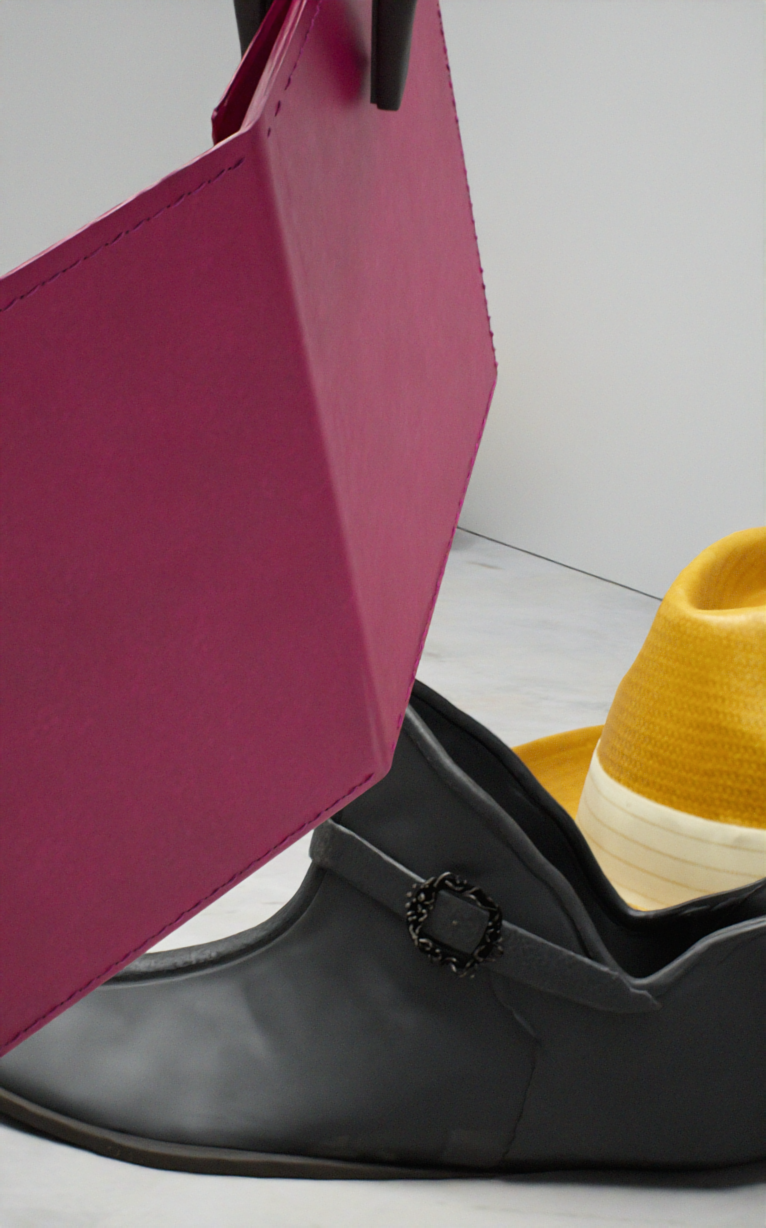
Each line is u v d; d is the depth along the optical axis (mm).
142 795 512
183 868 526
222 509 496
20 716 486
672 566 1529
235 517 499
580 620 1491
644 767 1105
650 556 1540
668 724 1097
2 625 475
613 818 1116
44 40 1539
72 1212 861
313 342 498
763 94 1452
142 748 507
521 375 1598
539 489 1596
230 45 1608
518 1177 904
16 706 485
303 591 517
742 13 1456
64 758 497
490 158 1599
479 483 1631
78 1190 874
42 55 1540
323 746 537
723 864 1085
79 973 520
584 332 1559
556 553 1591
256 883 1120
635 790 1108
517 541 1613
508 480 1613
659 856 1098
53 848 504
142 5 1569
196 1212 867
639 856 1104
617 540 1556
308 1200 880
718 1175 914
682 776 1093
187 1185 883
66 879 509
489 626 1469
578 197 1553
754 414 1477
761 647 1085
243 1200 876
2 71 1529
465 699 1354
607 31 1525
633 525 1547
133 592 491
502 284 1602
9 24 1525
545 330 1581
